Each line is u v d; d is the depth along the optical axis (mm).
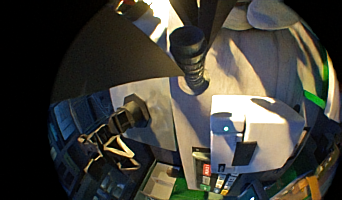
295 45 90
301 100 169
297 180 479
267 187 390
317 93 122
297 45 86
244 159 148
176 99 258
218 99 195
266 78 181
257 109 139
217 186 366
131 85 402
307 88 140
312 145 672
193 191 1321
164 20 222
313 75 103
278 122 107
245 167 165
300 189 378
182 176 1582
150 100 429
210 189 416
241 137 134
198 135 306
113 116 354
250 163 157
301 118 97
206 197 1470
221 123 128
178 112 277
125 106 389
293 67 134
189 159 376
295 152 264
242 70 189
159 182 1623
